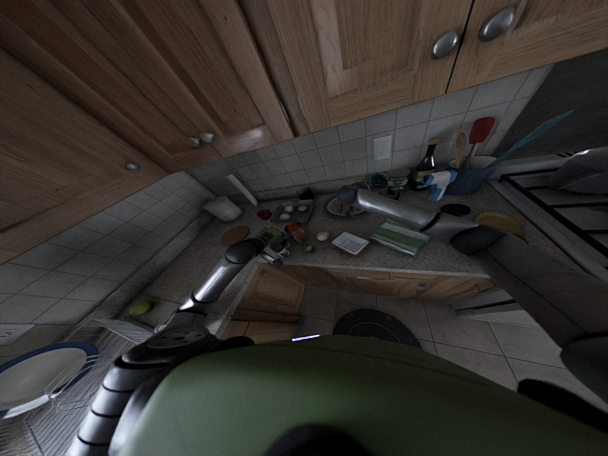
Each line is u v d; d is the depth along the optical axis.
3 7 0.305
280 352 0.113
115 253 0.723
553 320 0.159
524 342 0.824
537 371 0.748
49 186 0.418
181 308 0.434
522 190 0.539
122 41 0.317
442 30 0.242
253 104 0.383
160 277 0.832
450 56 0.263
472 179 0.560
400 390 0.078
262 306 0.809
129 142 0.572
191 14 0.273
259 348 0.124
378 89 0.315
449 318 0.981
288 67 0.321
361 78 0.309
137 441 0.091
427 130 0.586
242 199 1.177
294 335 1.072
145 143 0.542
